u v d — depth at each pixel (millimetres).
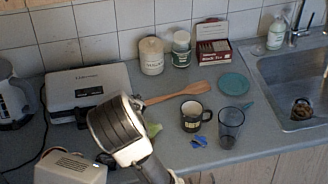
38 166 1074
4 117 1627
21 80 1543
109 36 1812
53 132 1660
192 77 1850
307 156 1737
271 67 1976
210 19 1852
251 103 1746
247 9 1901
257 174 1740
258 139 1639
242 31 1980
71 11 1684
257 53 1932
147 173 1070
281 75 2026
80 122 1593
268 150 1609
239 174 1706
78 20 1720
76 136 1648
